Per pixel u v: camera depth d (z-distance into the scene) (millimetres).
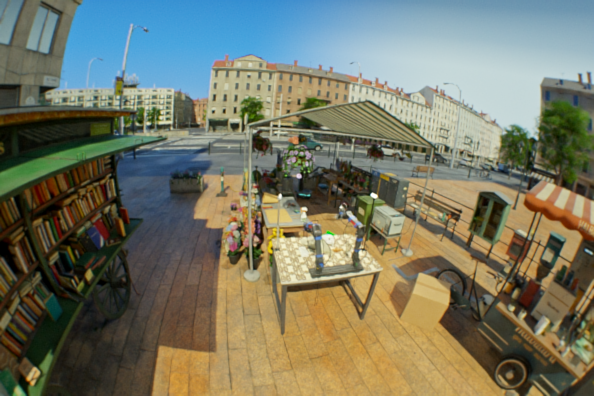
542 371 568
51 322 487
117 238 1659
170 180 6119
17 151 411
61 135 898
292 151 2532
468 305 2074
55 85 2835
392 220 3729
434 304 2038
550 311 810
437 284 2325
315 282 1946
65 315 621
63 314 615
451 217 4414
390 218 3745
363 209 4665
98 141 1214
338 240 2671
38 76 1888
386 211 4023
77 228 1240
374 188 7584
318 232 1996
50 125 732
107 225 1772
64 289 791
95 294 1301
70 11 1908
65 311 647
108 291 1575
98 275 1111
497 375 1062
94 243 1374
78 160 645
